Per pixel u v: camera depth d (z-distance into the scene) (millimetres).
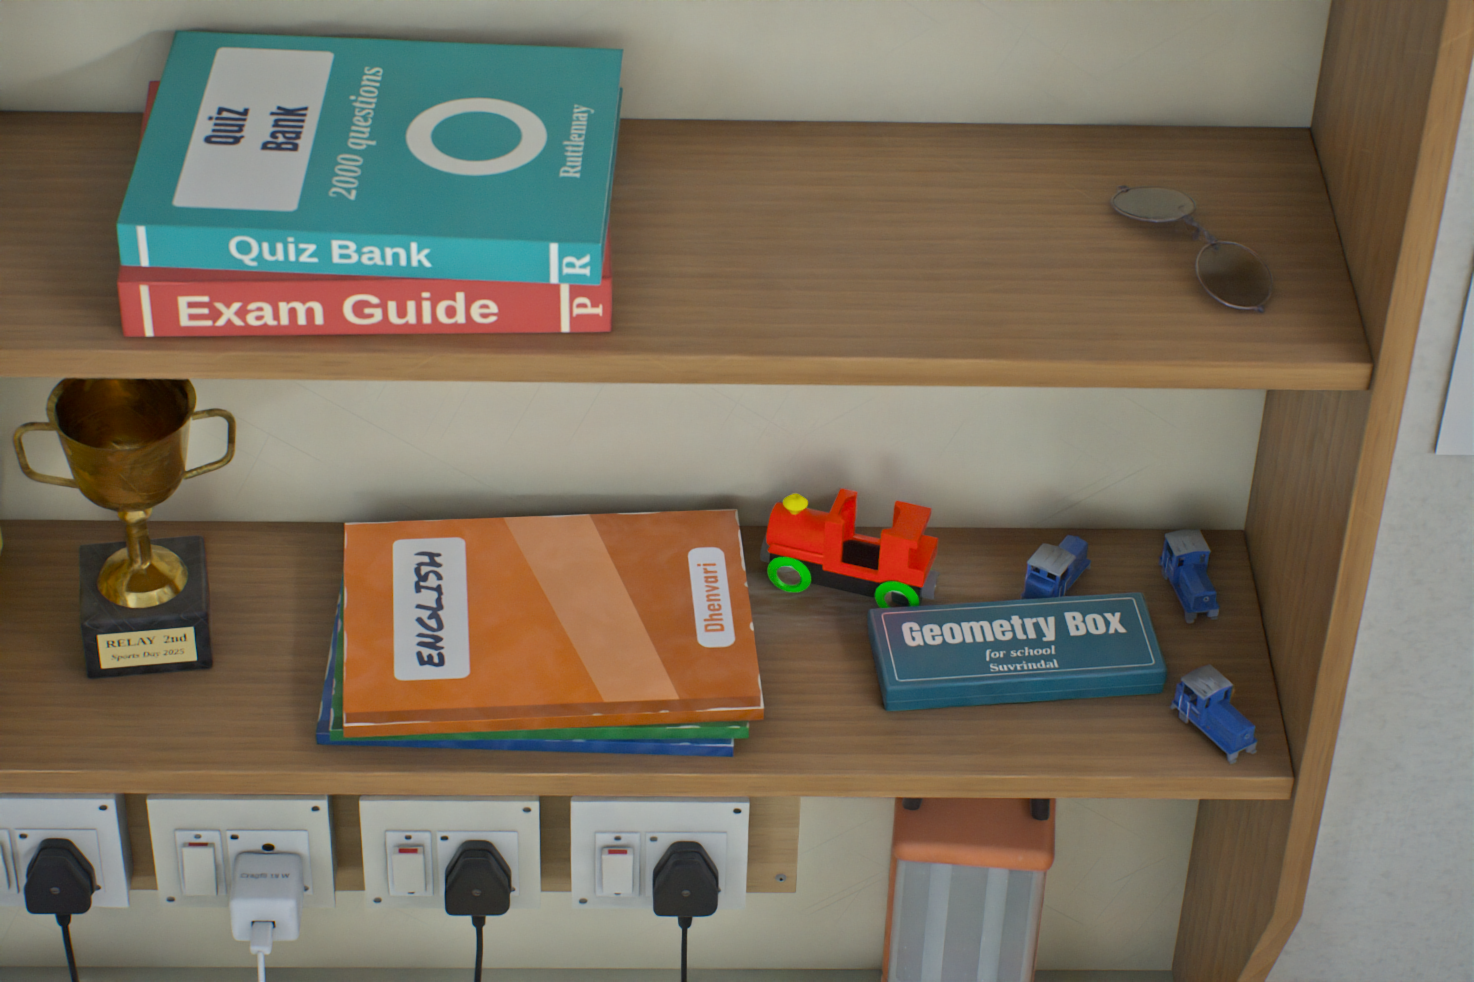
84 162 1783
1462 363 1976
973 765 1872
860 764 1870
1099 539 2027
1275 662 1934
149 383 1857
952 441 1988
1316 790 1870
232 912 1956
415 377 1671
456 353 1663
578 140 1707
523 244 1638
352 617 1912
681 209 1766
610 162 1732
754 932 2267
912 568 1938
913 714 1903
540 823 2024
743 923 2261
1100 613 1944
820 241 1747
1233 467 2007
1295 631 1876
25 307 1682
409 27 1791
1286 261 1746
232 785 1857
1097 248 1750
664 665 1889
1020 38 1805
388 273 1653
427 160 1689
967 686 1896
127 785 1855
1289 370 1681
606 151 1700
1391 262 1643
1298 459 1872
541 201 1664
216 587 1969
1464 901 2290
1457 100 1569
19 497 2001
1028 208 1776
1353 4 1737
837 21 1795
